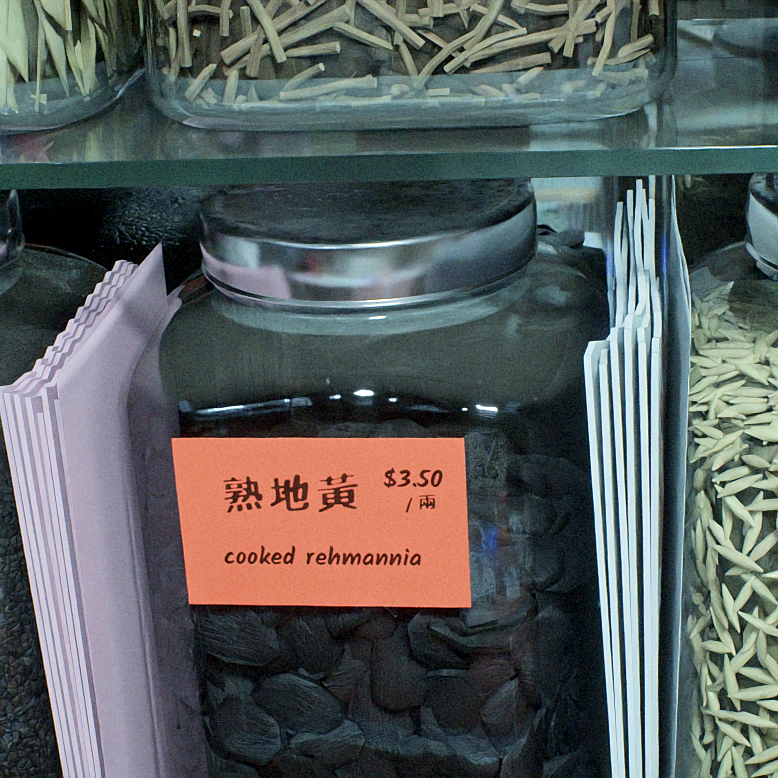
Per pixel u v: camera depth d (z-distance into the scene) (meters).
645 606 0.697
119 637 0.776
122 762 0.782
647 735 0.718
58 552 0.738
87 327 0.784
